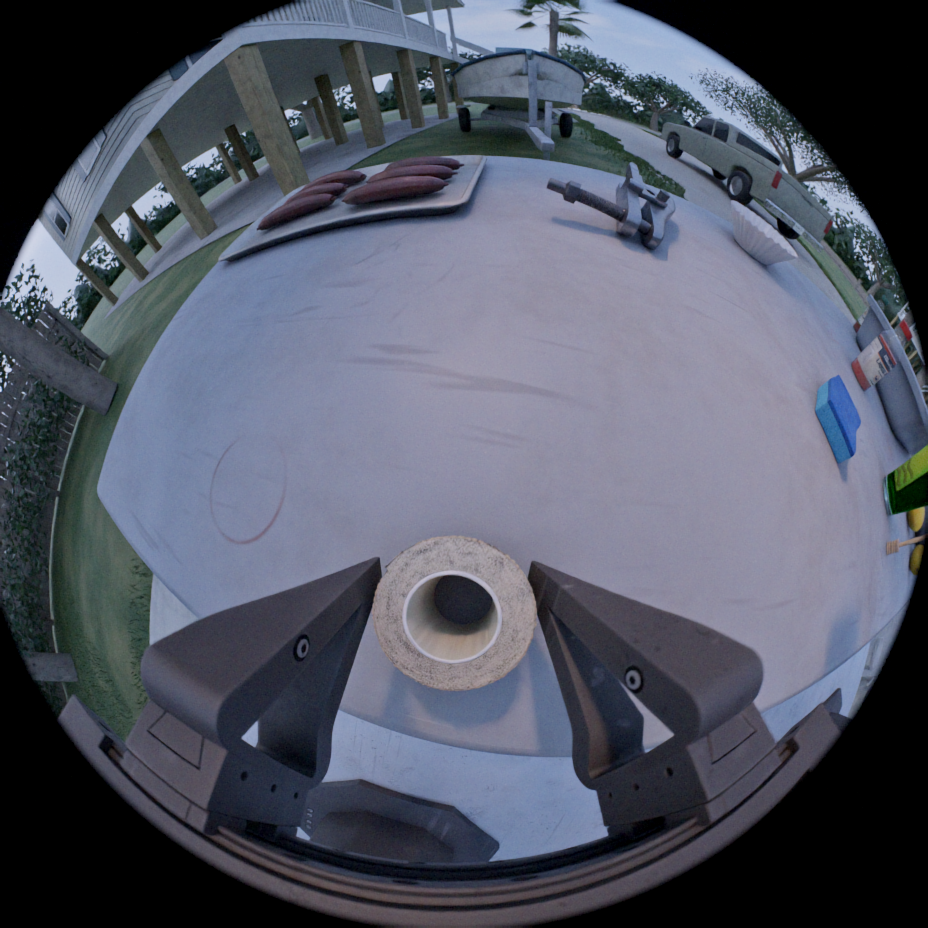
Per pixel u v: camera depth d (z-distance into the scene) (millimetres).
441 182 249
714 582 105
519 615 73
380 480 145
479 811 111
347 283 208
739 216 178
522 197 250
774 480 115
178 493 157
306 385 172
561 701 97
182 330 243
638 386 149
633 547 120
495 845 81
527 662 107
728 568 105
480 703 101
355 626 70
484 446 145
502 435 146
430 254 211
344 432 156
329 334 187
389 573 81
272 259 258
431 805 113
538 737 90
